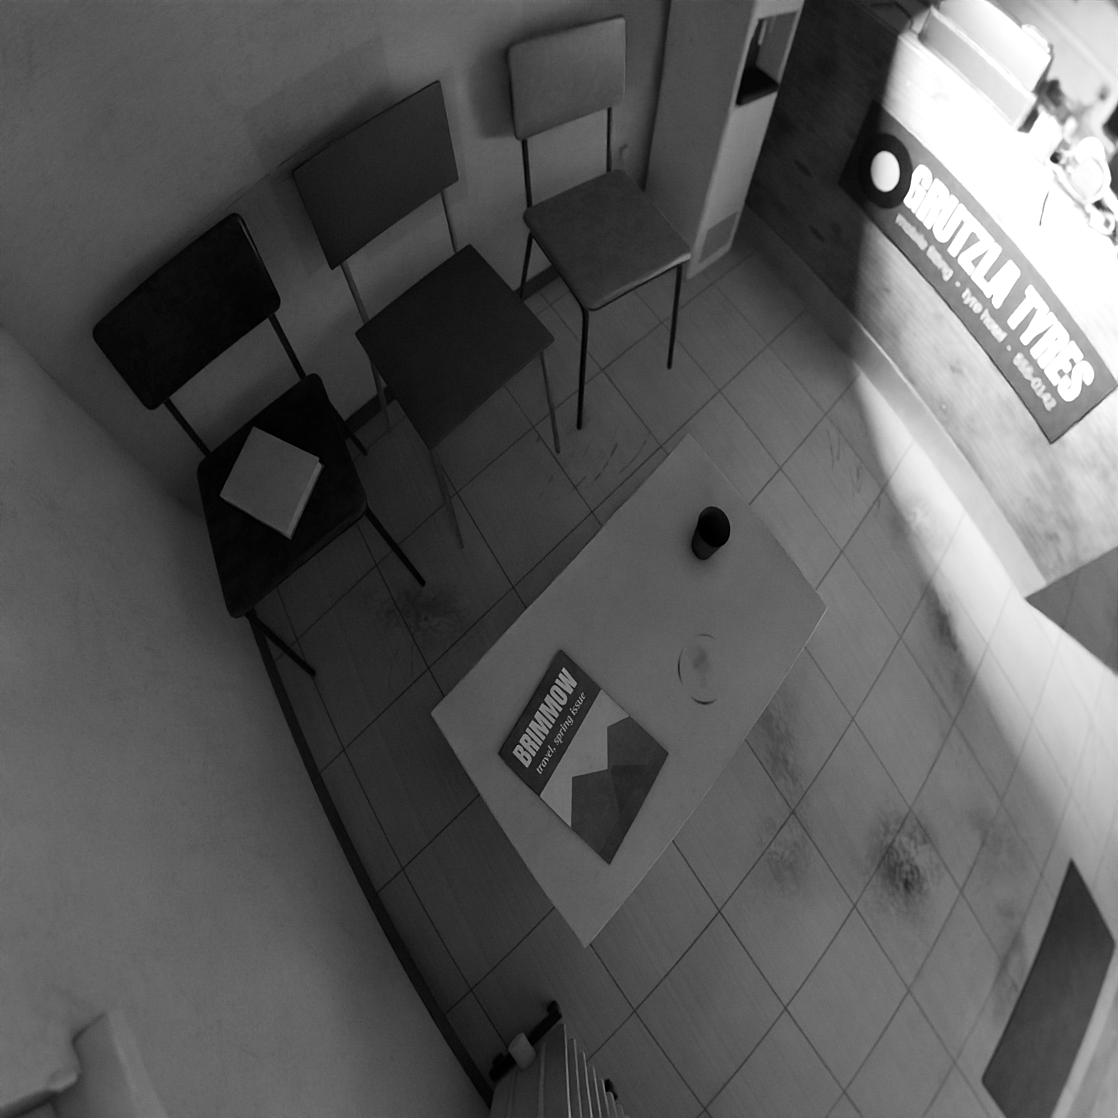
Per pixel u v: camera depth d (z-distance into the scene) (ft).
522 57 3.384
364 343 3.823
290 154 2.889
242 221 2.648
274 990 2.011
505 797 2.841
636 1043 3.544
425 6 2.829
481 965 3.710
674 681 3.112
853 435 5.608
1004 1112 3.075
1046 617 4.963
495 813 2.808
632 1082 3.429
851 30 3.787
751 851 4.102
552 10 3.495
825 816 4.208
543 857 2.741
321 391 3.680
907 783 4.307
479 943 3.770
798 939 3.842
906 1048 3.448
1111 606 5.069
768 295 6.265
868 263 5.099
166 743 2.244
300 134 2.848
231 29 2.068
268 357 3.832
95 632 2.013
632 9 3.965
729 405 5.616
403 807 4.096
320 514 3.332
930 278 4.472
